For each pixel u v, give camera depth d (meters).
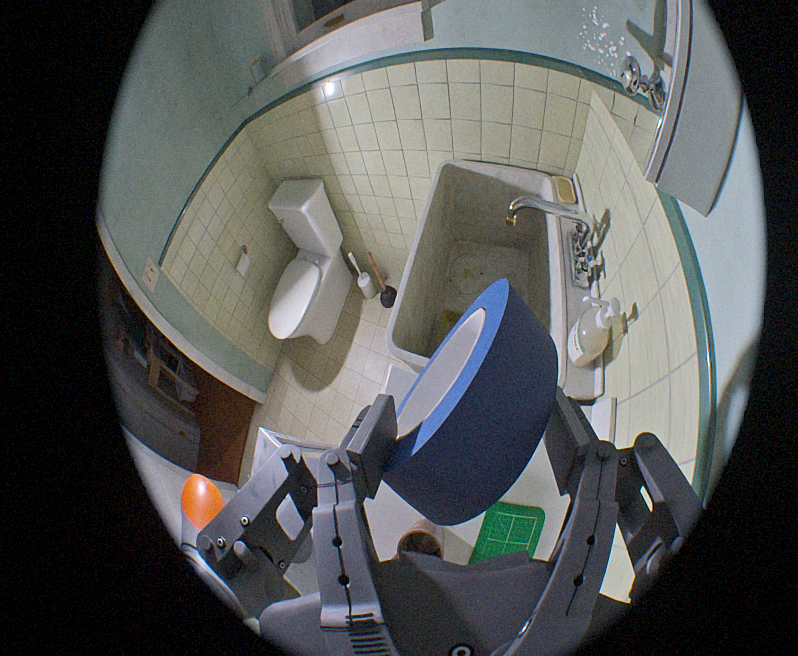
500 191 0.801
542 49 0.464
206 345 0.777
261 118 0.908
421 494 0.066
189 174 0.609
